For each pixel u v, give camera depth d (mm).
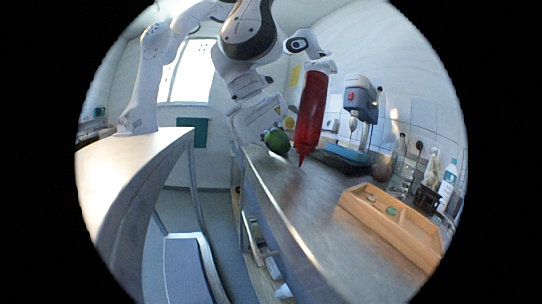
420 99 130
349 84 266
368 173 317
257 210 271
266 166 220
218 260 591
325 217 101
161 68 160
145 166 67
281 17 612
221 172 1403
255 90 225
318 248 64
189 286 208
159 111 826
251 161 233
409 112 212
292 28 805
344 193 119
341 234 77
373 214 79
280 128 341
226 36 86
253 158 255
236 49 107
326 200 133
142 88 133
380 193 130
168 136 200
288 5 385
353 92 263
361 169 269
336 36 458
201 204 1146
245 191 441
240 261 639
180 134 244
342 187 178
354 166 242
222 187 1474
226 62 176
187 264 329
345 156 300
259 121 268
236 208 1036
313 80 171
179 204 1005
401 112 254
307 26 702
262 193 150
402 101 233
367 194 135
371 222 79
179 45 173
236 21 69
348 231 80
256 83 219
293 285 102
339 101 615
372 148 434
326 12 359
